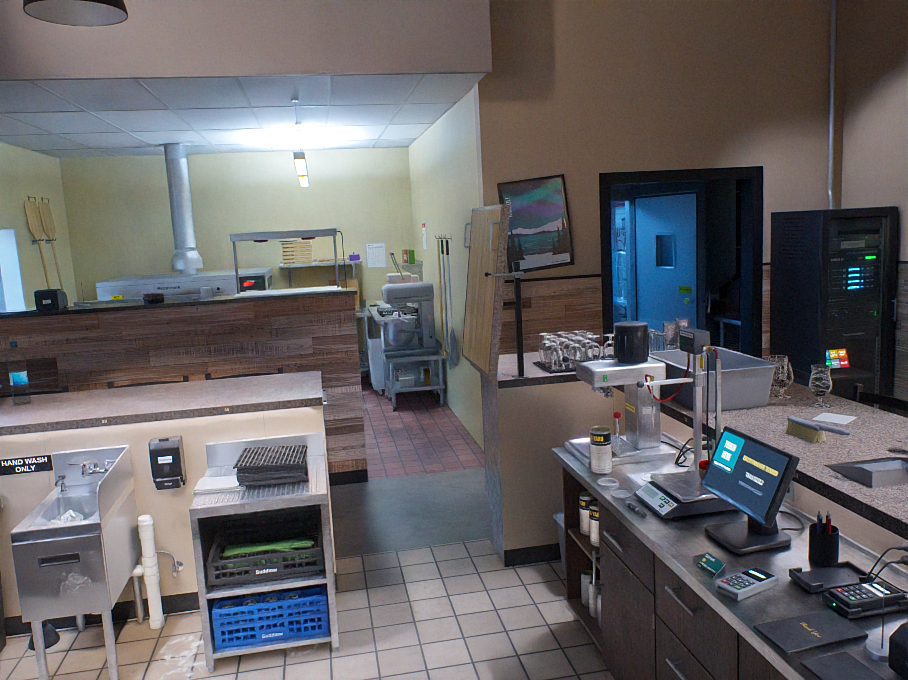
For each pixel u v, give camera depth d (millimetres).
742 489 2300
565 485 3430
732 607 1963
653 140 5708
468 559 4244
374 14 4778
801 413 3001
